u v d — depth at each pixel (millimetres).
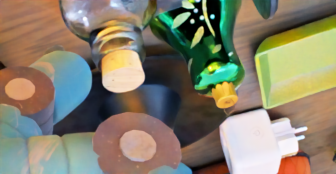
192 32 264
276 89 386
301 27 328
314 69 381
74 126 378
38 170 80
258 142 406
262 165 408
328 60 373
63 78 144
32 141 85
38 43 288
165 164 87
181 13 267
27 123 128
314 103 448
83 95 152
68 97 145
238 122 418
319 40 345
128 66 159
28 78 138
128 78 164
